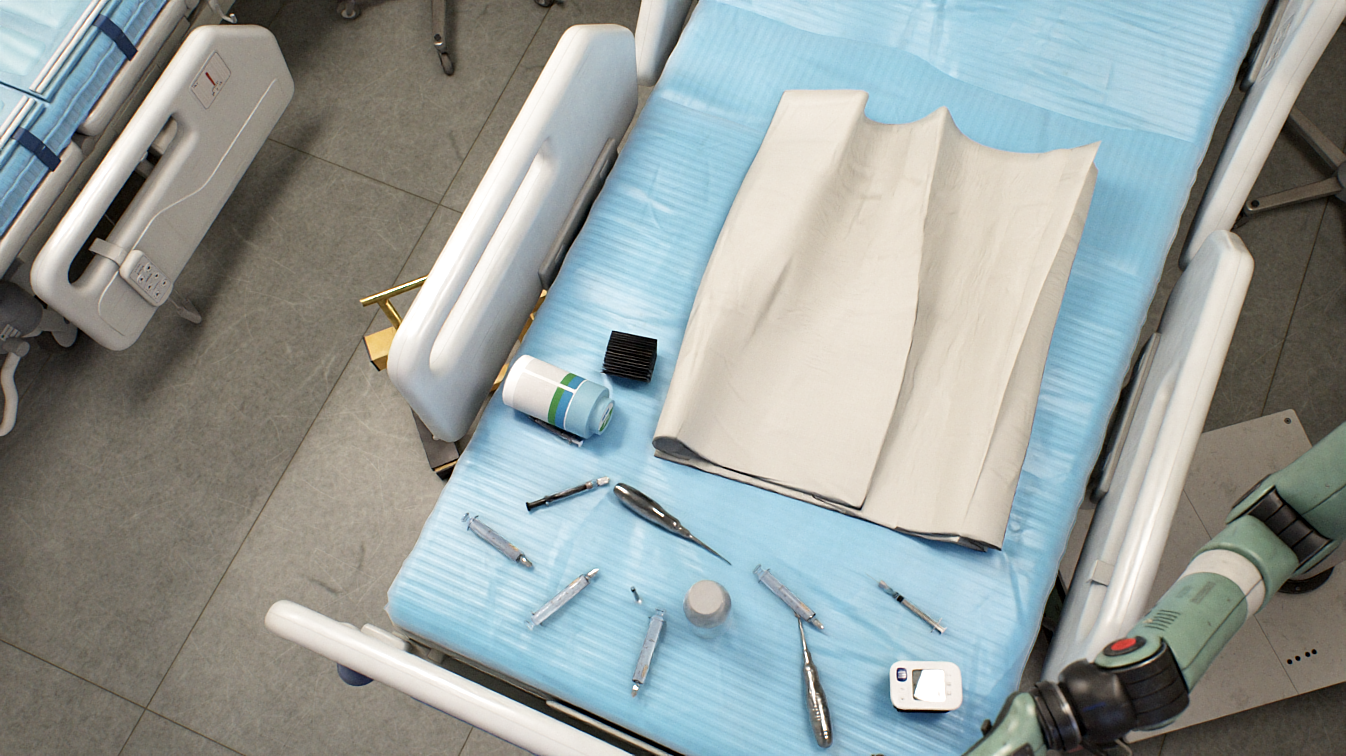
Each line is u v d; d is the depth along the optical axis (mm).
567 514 1771
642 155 1979
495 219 1709
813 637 1693
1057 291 1805
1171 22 1944
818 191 1846
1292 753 2295
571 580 1737
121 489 2576
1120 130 1955
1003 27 1992
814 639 1692
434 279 1664
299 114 2883
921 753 1636
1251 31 1940
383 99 2888
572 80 1788
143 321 2482
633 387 1837
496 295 1817
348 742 2375
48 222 2310
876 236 1888
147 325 2707
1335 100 2775
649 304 1883
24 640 2474
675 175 1963
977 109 1979
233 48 2429
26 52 2219
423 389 1694
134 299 2427
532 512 1775
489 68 2907
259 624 2463
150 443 2610
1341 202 2686
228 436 2608
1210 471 2180
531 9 2961
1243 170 1860
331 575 2492
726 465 1780
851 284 1867
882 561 1727
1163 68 1945
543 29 2939
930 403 1798
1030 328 1771
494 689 1838
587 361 1855
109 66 2284
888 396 1782
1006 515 1699
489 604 1730
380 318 2689
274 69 2577
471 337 1787
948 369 1812
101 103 2293
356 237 2763
